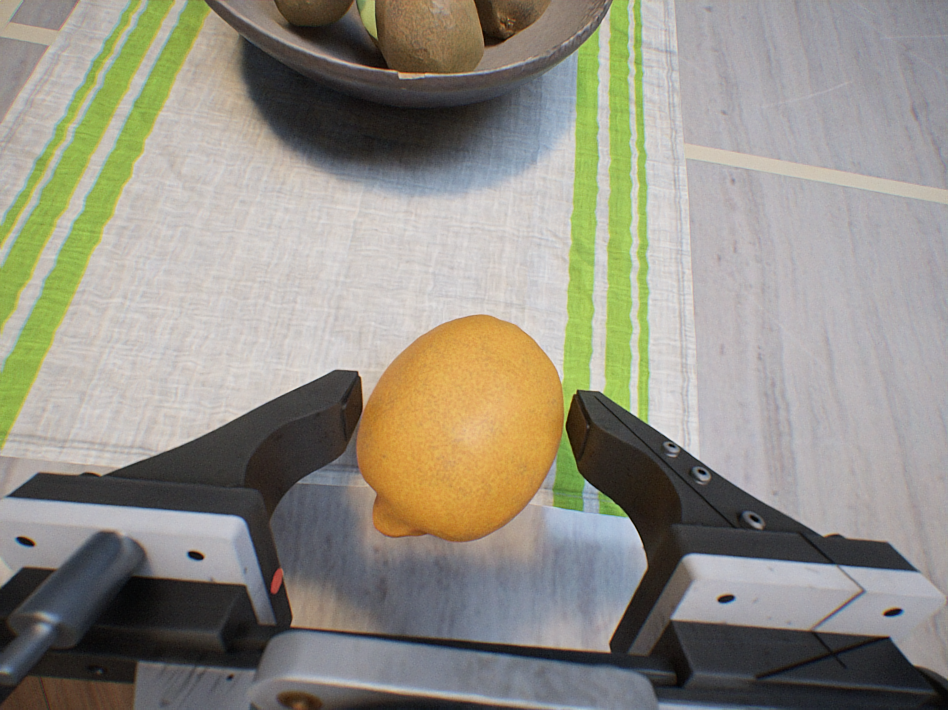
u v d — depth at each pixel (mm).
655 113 260
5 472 164
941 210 262
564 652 67
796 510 193
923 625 183
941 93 297
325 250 207
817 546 69
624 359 206
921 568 191
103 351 180
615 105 258
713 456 197
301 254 205
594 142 247
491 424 118
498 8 213
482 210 224
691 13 295
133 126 216
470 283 209
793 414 208
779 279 232
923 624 183
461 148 235
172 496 67
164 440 172
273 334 191
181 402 178
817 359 219
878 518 196
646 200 238
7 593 63
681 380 206
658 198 239
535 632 166
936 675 67
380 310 199
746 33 295
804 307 228
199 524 63
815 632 68
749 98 274
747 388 209
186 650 63
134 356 181
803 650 65
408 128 235
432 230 217
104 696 748
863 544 70
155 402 177
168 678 60
